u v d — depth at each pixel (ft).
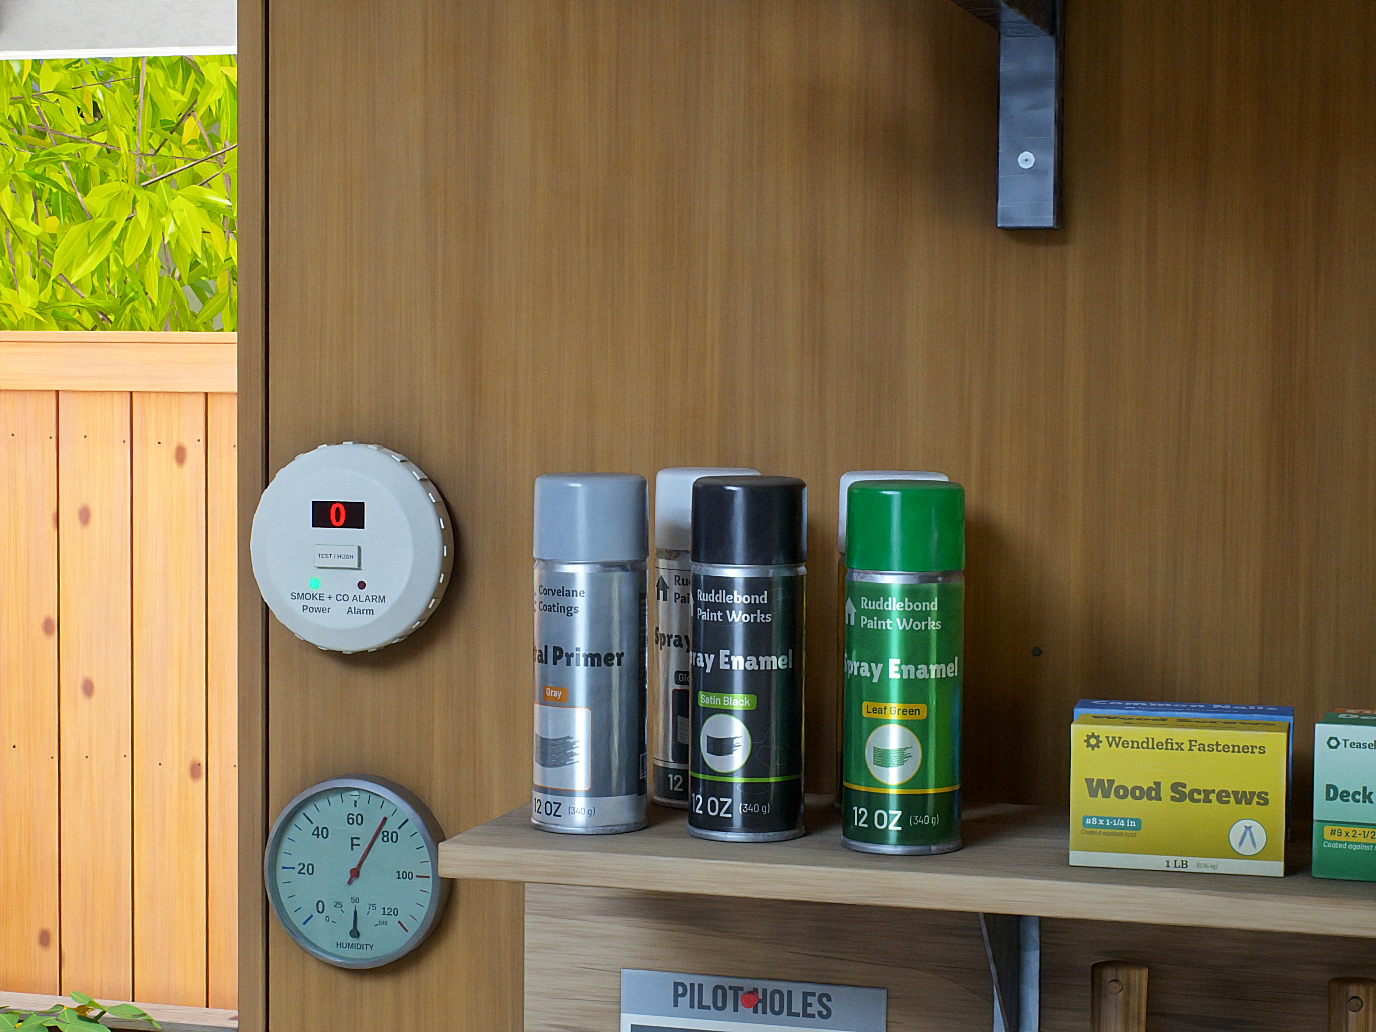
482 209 5.770
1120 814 4.733
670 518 5.311
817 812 5.301
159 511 16.905
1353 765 4.638
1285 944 5.343
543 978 5.778
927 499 4.821
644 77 5.656
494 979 5.850
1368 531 5.296
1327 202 5.286
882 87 5.518
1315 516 5.322
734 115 5.607
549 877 4.885
